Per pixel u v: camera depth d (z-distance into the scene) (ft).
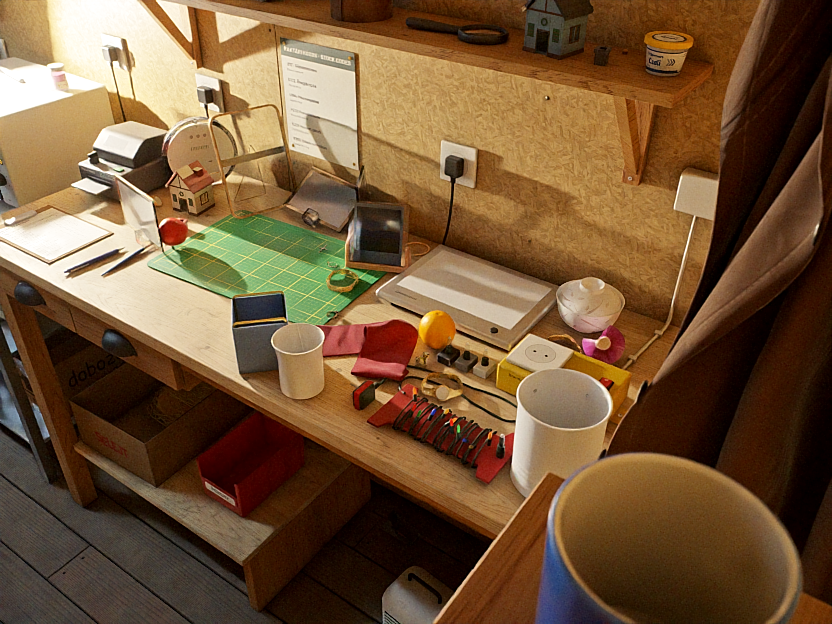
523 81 4.443
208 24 5.760
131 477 6.468
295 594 6.402
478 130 4.787
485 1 4.345
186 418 6.397
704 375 1.636
